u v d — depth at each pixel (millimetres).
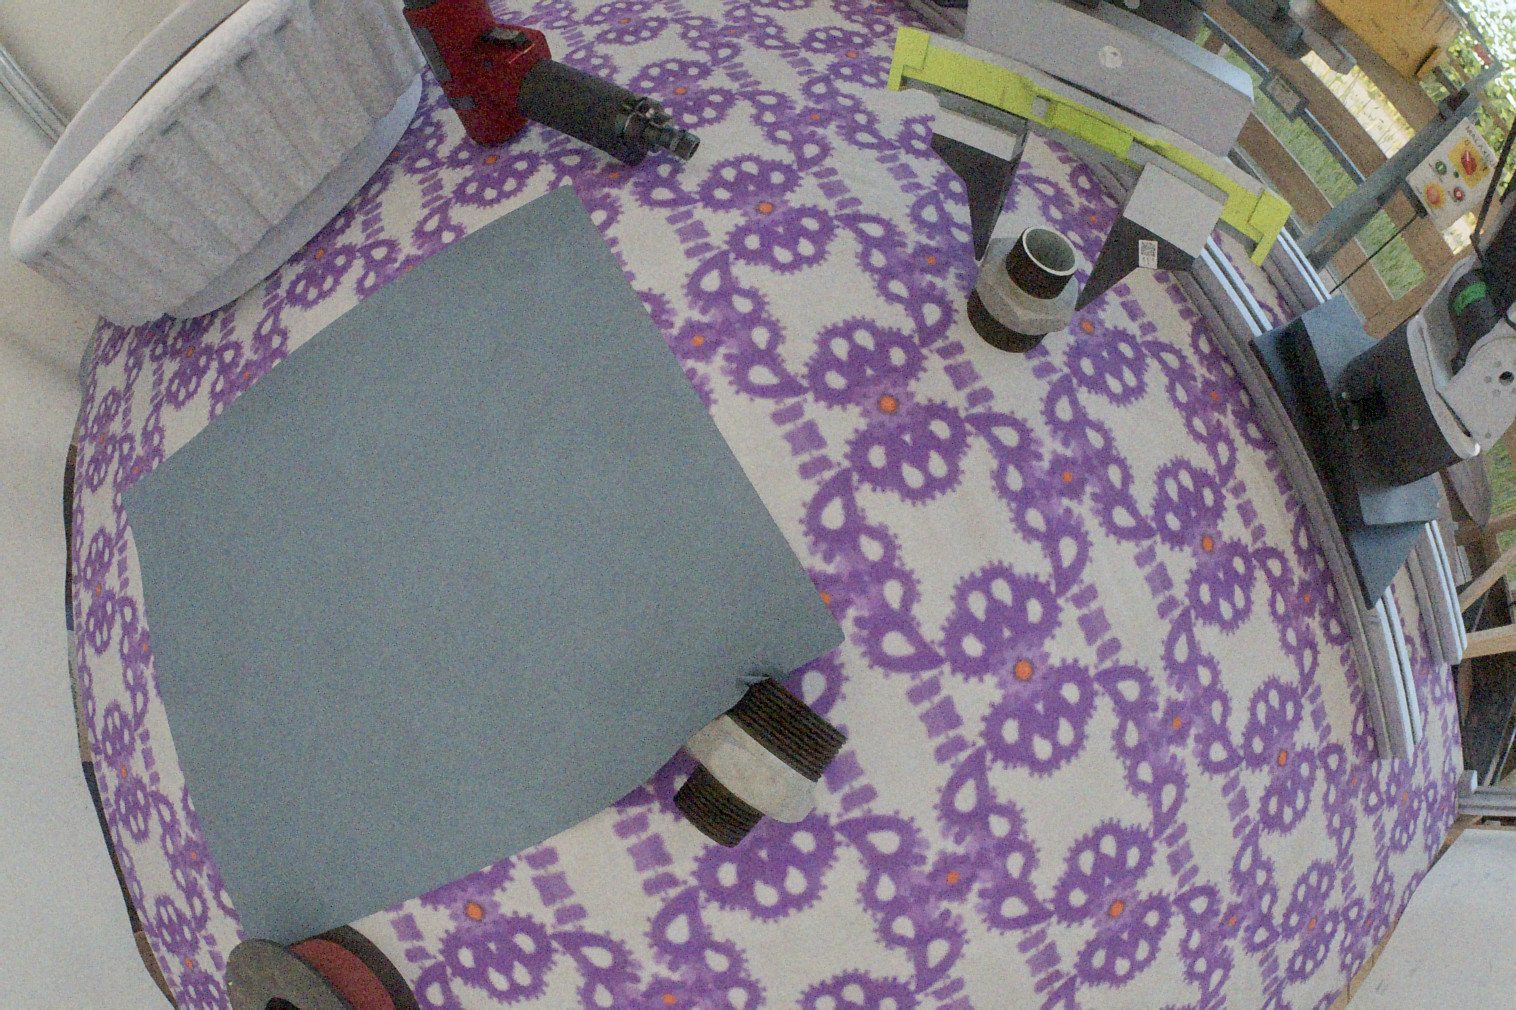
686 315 288
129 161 135
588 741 238
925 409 277
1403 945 170
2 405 186
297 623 249
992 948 217
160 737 229
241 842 219
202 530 260
